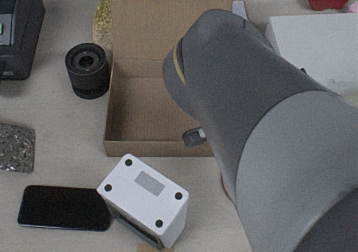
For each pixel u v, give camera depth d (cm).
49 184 71.2
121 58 83.2
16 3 79.5
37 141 76.5
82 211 67.8
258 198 14.6
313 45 89.6
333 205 11.3
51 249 63.8
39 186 69.8
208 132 23.8
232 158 18.4
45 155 74.8
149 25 81.5
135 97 84.7
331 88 86.5
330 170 12.4
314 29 92.8
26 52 84.1
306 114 16.5
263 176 15.0
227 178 18.8
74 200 68.9
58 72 87.4
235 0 104.9
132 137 78.6
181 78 34.9
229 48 29.1
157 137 79.1
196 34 34.4
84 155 75.6
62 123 79.5
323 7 105.5
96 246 64.9
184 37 36.4
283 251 11.6
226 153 19.4
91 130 79.1
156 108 83.4
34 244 64.0
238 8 103.0
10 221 66.0
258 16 103.4
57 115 80.6
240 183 16.6
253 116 18.8
